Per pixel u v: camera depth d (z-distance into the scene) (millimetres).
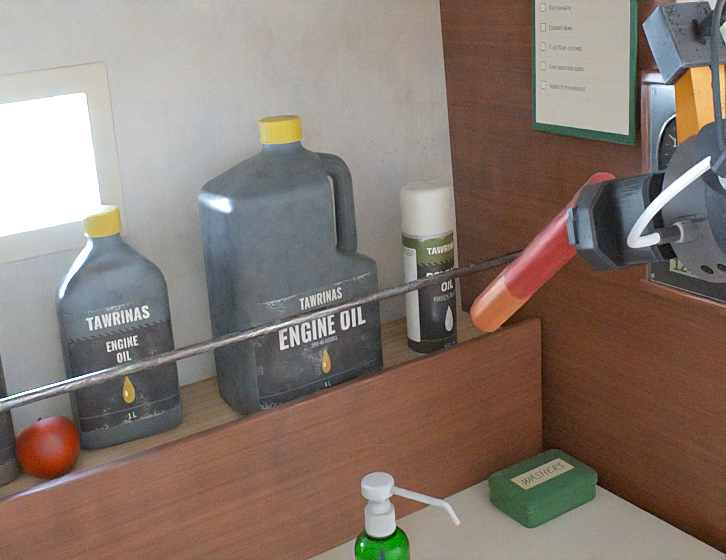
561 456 1110
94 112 1005
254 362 973
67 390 816
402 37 1225
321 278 996
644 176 576
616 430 1107
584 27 1012
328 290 1003
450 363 1069
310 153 1004
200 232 1097
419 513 1076
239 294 959
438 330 1126
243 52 1102
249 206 936
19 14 953
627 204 588
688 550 963
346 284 1016
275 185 956
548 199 1138
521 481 1061
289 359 987
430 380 1056
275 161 978
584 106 1031
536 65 1087
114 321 932
